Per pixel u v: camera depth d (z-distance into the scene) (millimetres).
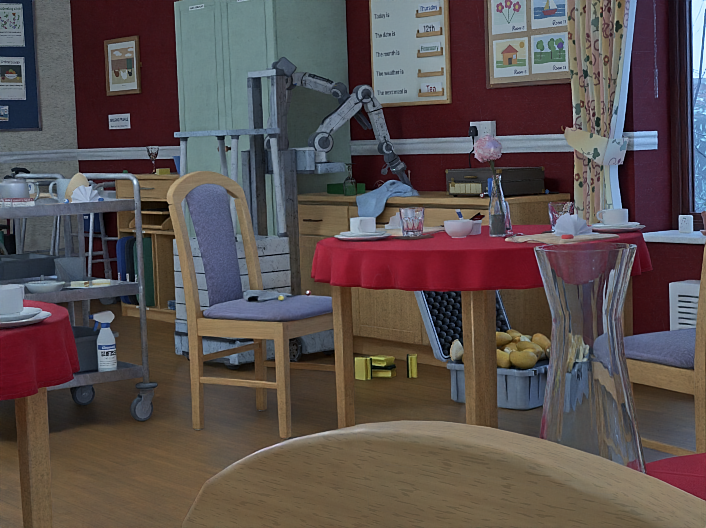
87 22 10284
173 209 5528
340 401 4876
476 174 6573
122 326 8813
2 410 6146
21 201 5482
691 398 5855
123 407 6114
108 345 5701
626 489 525
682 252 6195
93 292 5624
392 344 7159
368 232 4756
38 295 5485
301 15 7715
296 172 7173
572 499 536
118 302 10147
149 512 4366
